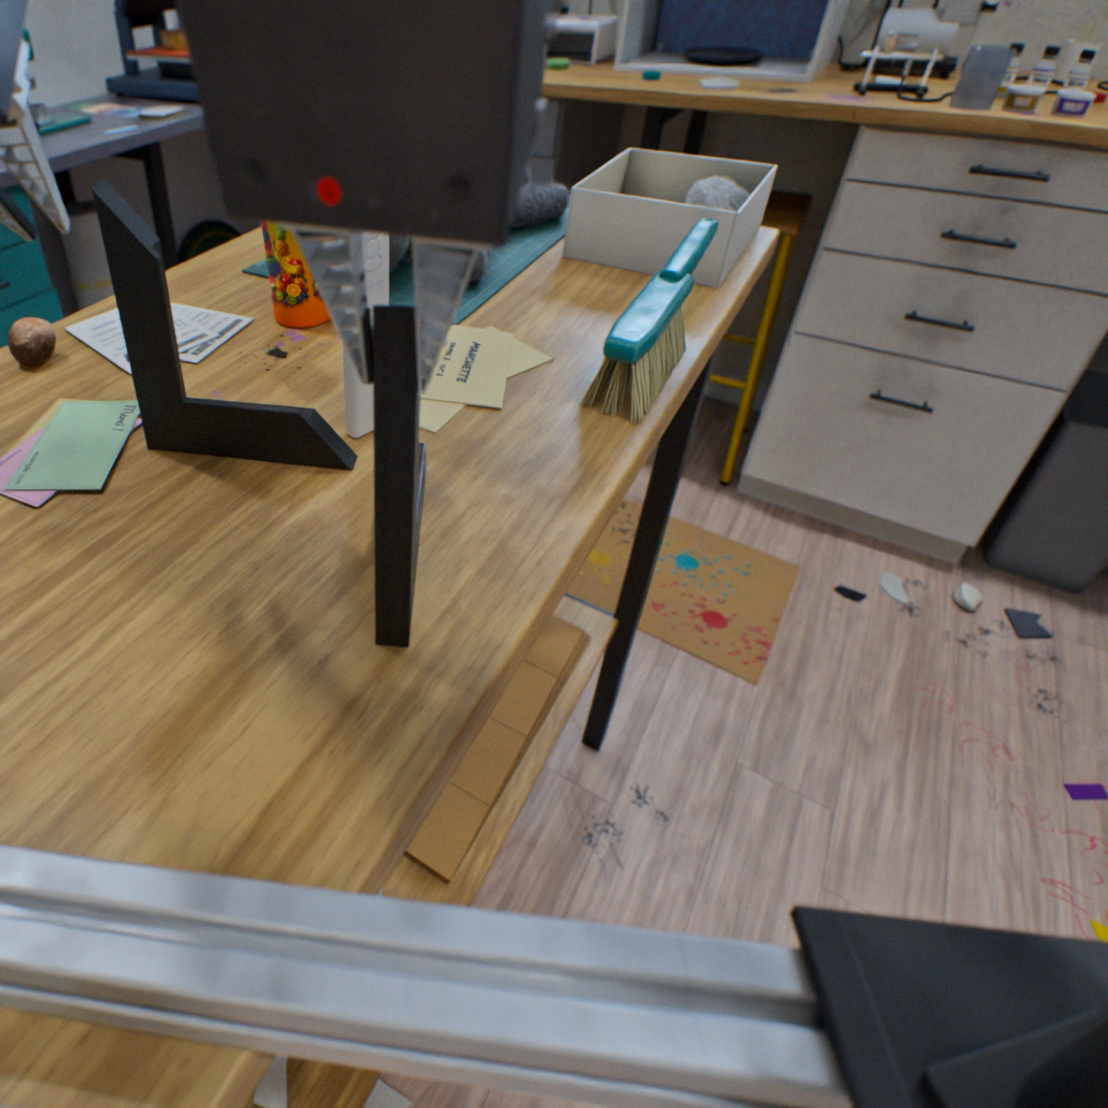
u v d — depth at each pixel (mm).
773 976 230
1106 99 1406
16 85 287
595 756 1430
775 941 1160
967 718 1457
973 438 1596
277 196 222
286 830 321
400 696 374
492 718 1080
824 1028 225
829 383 1718
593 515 478
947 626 1643
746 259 813
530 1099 1019
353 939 246
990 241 1394
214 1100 248
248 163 216
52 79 2032
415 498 360
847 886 1219
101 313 770
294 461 534
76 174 2188
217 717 369
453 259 257
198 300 784
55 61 2022
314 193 217
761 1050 215
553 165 1863
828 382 1719
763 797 1348
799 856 1261
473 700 370
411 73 181
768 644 1620
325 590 435
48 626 422
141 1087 251
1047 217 1354
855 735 1439
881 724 1455
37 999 259
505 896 1234
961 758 1390
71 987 246
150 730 364
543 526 471
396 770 342
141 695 381
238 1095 260
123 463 548
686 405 989
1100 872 1217
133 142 1709
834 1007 217
